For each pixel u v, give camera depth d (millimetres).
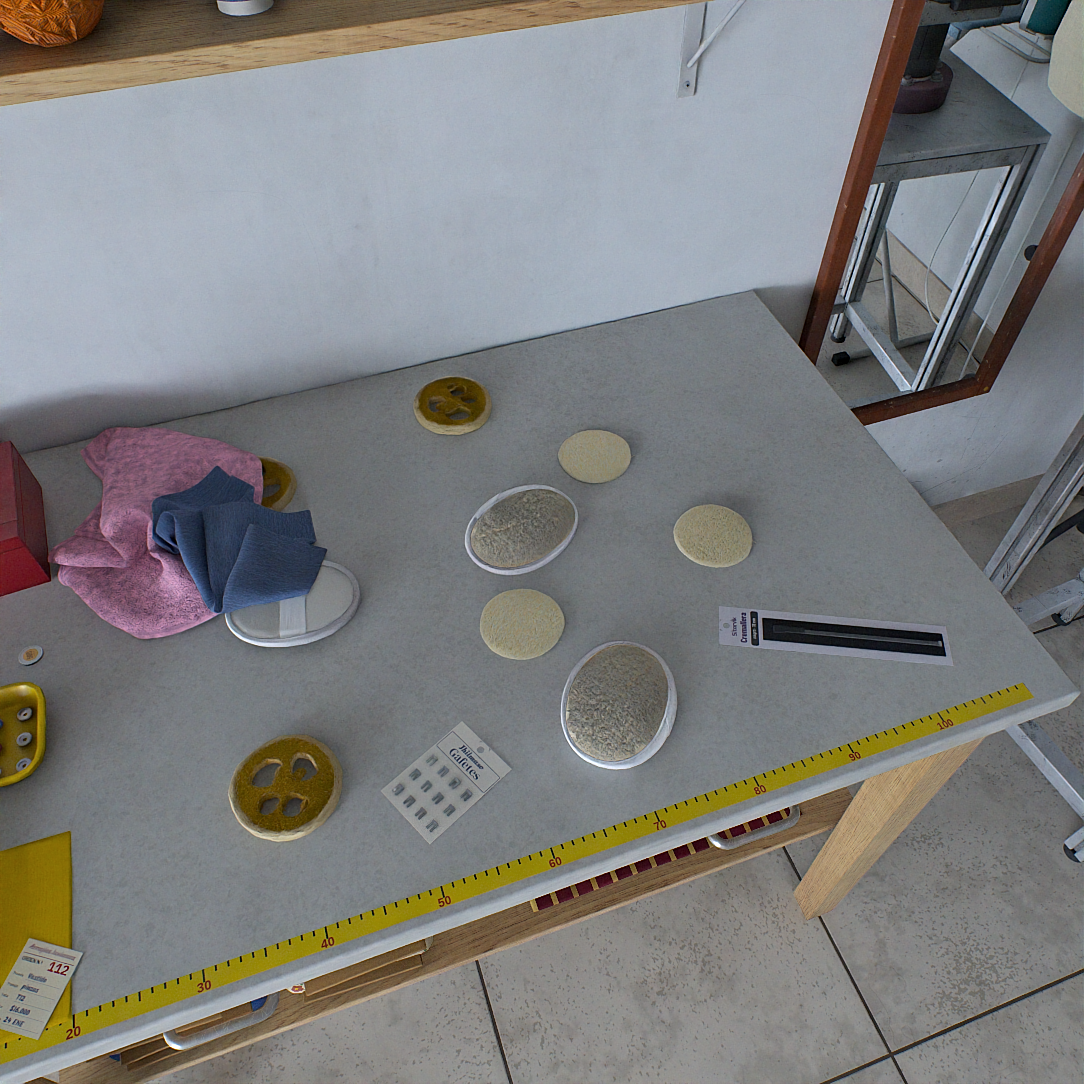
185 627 920
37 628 932
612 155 1060
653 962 1471
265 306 1056
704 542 996
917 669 900
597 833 795
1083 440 1268
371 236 1034
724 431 1113
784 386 1165
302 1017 1152
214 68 666
